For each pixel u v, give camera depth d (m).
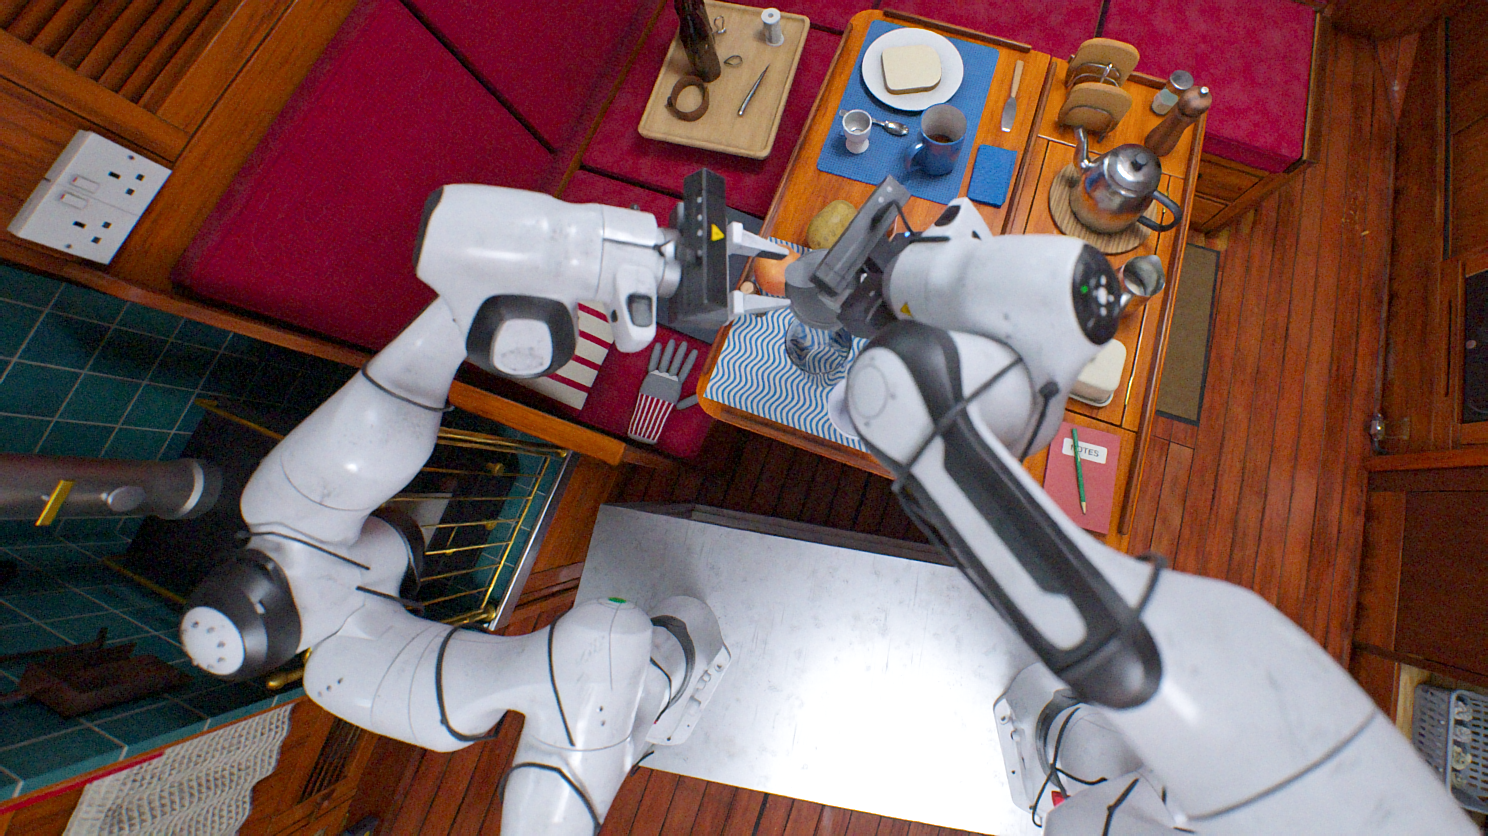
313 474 0.475
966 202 0.485
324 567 0.519
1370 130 1.825
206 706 0.557
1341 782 0.212
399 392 0.522
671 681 0.677
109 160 0.616
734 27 1.305
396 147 0.918
